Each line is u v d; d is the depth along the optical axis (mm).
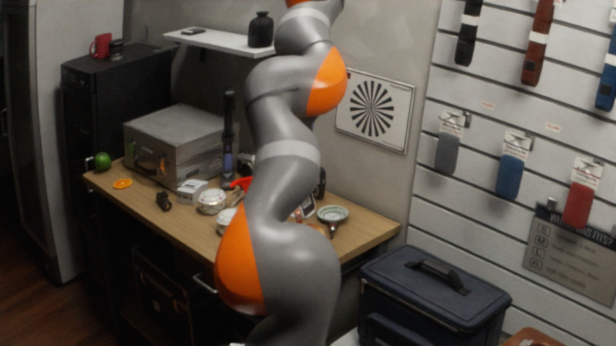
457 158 1625
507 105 1547
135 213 1749
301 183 1139
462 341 1615
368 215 1939
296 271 1066
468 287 1706
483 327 1632
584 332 1758
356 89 1772
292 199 1141
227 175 1921
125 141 1906
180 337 2172
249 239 1051
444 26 1516
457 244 1834
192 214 1778
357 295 2188
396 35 1625
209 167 1941
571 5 1335
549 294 1757
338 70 1224
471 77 1560
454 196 1761
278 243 1058
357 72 1741
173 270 2062
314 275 1089
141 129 1841
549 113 1504
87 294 2564
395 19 1600
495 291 1720
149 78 2024
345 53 1736
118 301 2260
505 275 1801
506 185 1573
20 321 2302
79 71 1797
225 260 1047
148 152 1834
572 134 1502
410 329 1678
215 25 1945
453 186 1747
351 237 1820
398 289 1647
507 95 1533
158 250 2140
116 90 1905
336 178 1987
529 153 1584
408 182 1850
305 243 1081
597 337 1744
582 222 1520
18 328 2264
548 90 1474
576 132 1494
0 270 2540
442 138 1601
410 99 1700
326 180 2013
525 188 1639
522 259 1748
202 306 2088
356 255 1798
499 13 1429
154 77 2044
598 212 1569
